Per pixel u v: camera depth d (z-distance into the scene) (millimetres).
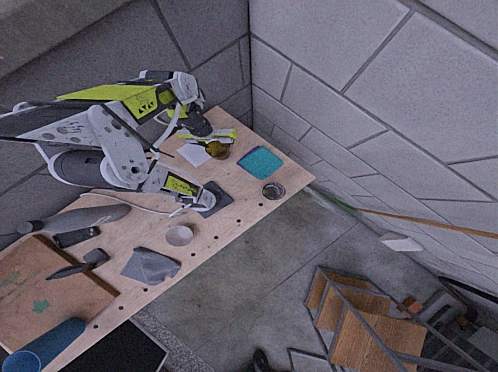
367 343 851
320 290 1263
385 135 441
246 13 390
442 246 788
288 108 638
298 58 411
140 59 333
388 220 952
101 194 547
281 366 1265
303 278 1335
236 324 1297
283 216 1388
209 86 520
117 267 527
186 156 566
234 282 1331
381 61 302
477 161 343
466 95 266
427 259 1097
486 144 307
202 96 336
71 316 491
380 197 769
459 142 335
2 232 500
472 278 882
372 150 525
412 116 351
